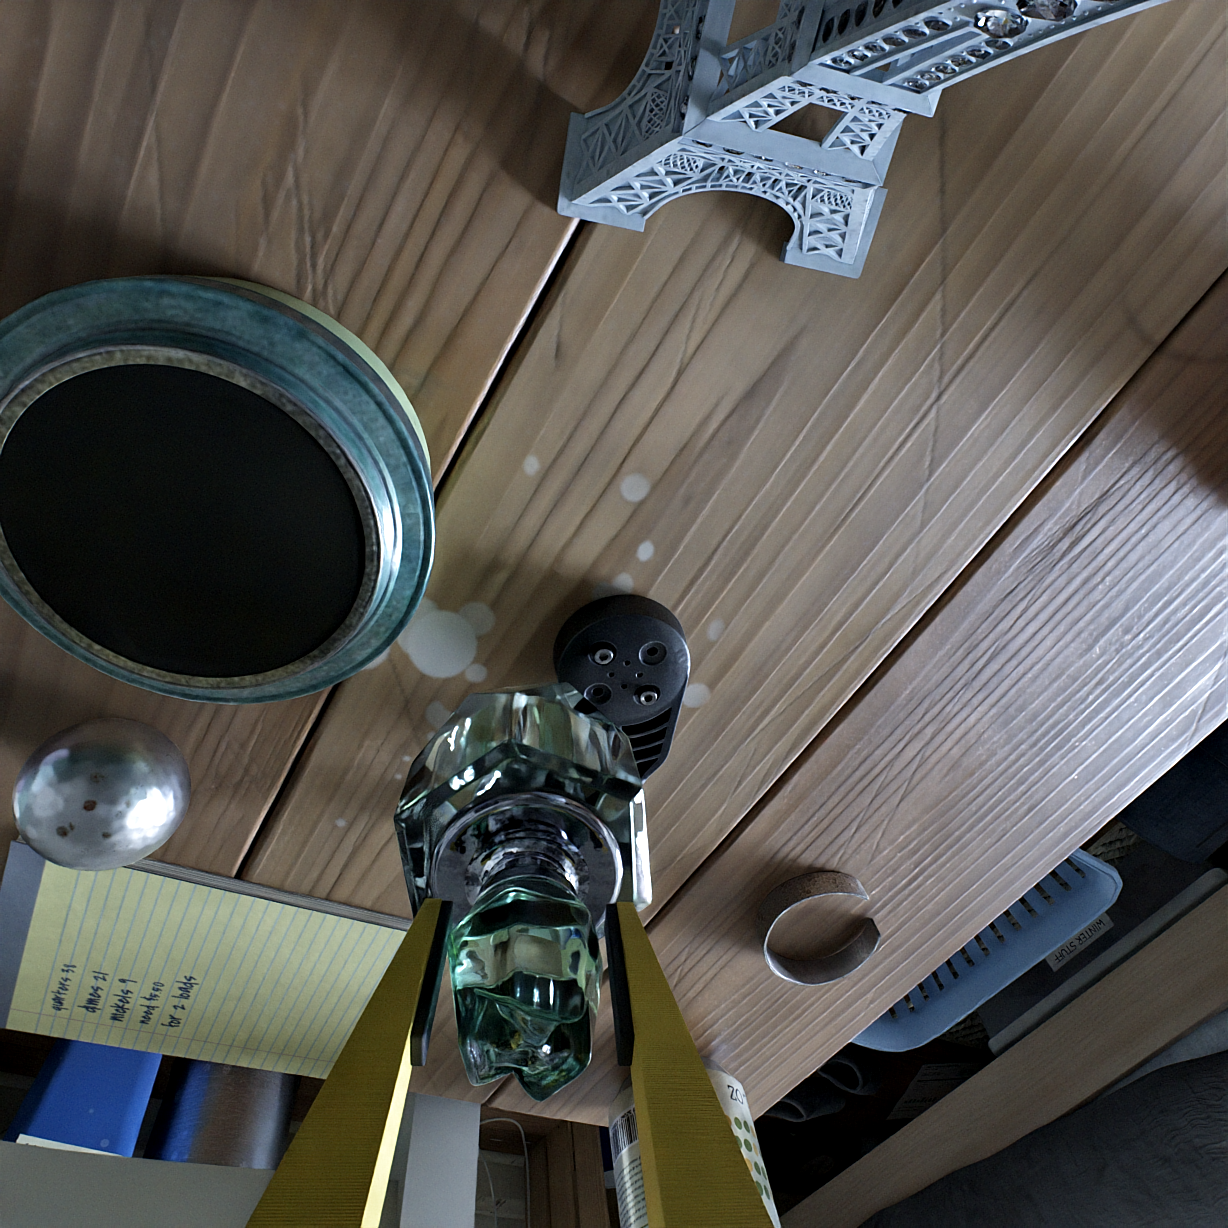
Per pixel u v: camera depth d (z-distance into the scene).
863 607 0.238
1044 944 1.256
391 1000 0.108
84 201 0.157
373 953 0.284
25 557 0.155
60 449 0.144
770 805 0.279
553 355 0.187
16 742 0.223
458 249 0.172
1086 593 0.247
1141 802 1.204
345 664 0.187
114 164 0.155
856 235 0.166
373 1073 0.095
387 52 0.151
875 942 0.317
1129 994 1.339
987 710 0.268
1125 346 0.205
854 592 0.235
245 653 0.173
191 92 0.150
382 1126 0.087
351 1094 0.091
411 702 0.235
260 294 0.153
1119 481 0.226
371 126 0.157
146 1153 1.328
